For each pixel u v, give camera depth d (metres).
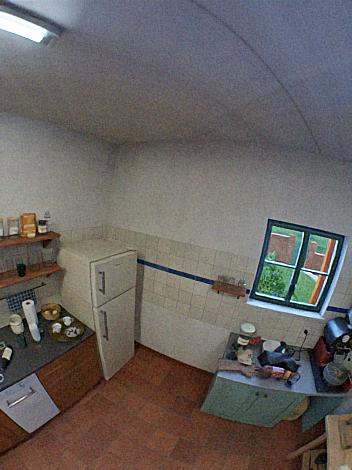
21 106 0.713
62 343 1.093
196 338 1.819
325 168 1.082
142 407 1.303
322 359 0.967
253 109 0.805
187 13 0.245
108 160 1.880
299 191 1.221
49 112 0.912
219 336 1.698
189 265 1.735
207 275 1.670
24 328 1.066
